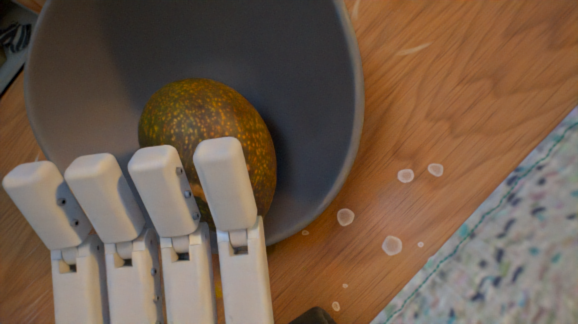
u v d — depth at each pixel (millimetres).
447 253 187
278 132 242
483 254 180
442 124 207
